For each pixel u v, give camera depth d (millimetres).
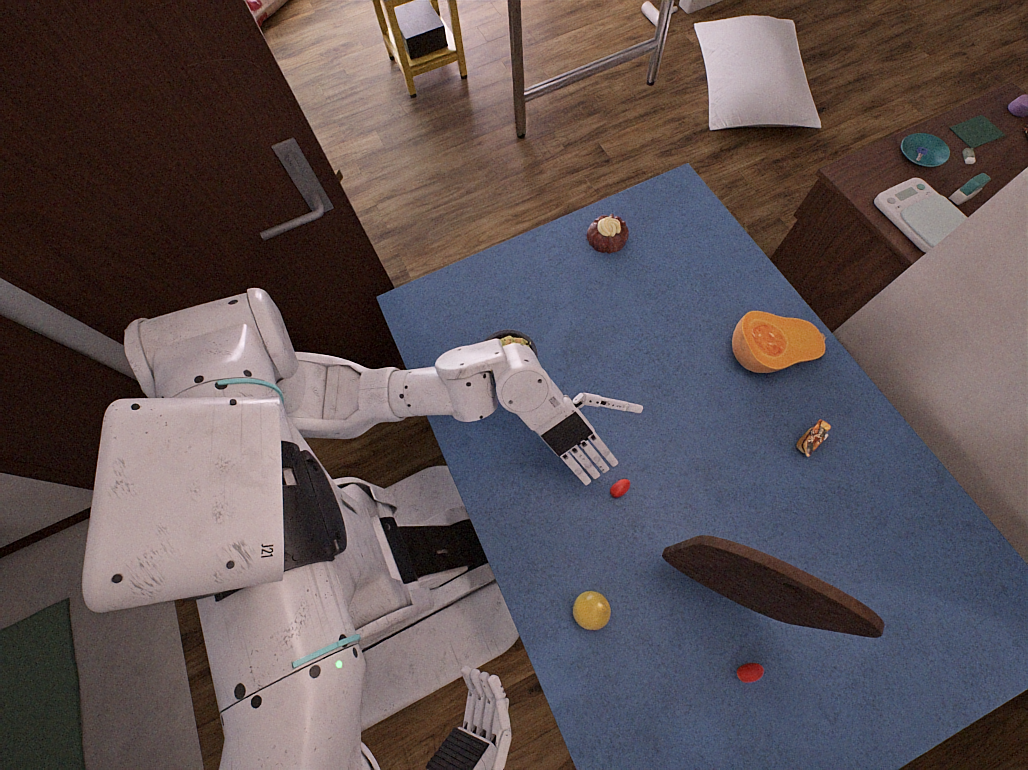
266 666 339
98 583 254
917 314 967
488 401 748
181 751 1475
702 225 1183
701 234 1173
